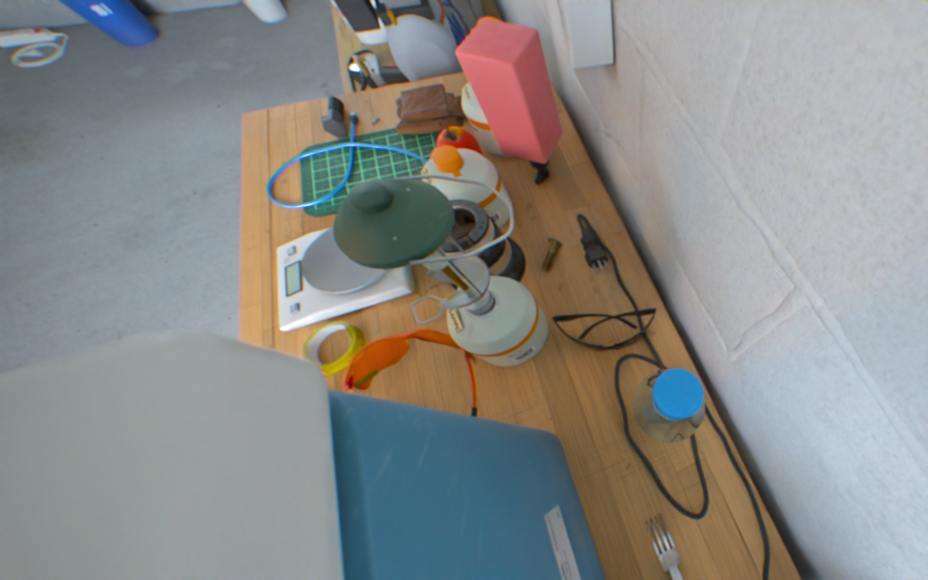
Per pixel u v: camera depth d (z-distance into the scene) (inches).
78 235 50.67
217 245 51.38
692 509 13.67
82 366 2.21
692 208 11.65
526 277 17.44
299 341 15.43
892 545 8.07
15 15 66.04
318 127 20.71
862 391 7.12
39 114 59.49
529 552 6.74
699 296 14.21
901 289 5.46
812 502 11.22
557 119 17.44
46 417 2.08
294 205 18.02
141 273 48.87
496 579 5.16
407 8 26.05
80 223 51.49
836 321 7.13
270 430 2.72
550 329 16.38
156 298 47.53
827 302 7.18
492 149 20.05
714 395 17.28
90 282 47.88
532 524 7.47
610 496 13.68
